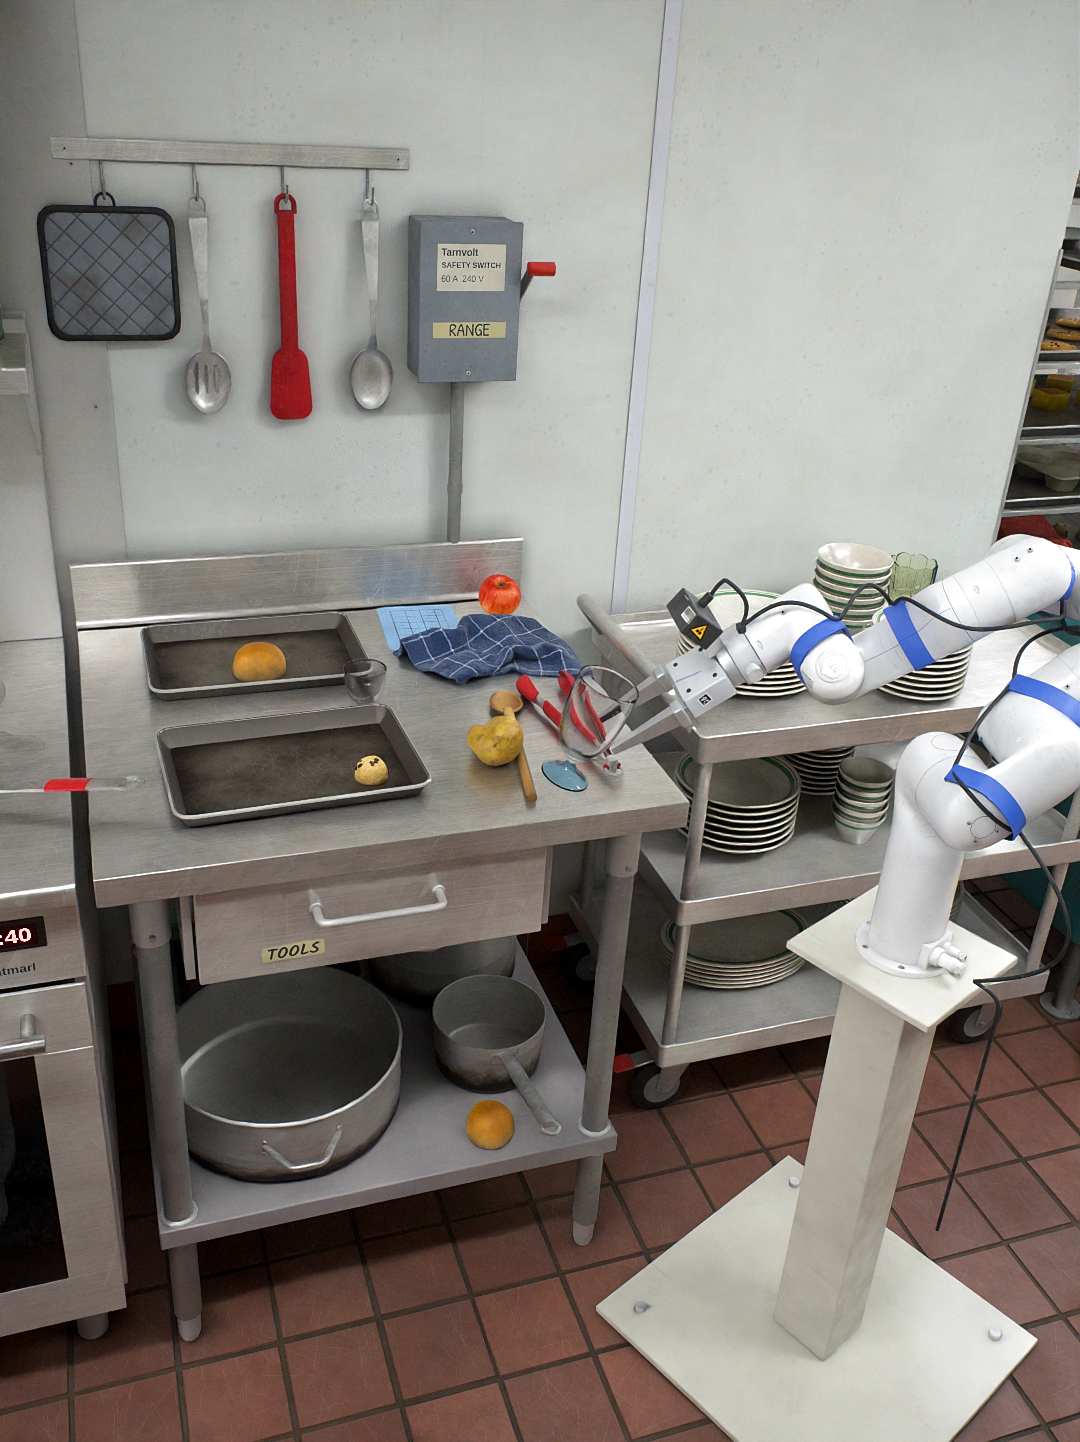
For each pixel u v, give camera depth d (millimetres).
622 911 1881
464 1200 2278
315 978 2228
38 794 1686
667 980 2550
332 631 2184
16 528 2004
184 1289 1944
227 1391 1938
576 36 2020
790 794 2333
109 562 2121
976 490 2664
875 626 1659
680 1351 2027
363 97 1963
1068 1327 2124
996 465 2651
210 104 1902
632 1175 2350
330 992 2235
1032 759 1491
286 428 2153
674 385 2341
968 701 2275
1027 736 1507
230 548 2215
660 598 2538
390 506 2273
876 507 2603
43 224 1881
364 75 1950
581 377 2278
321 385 2139
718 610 2322
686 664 1649
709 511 2484
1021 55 2268
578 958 2749
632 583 2502
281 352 2071
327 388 2144
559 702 2004
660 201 2178
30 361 1909
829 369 2427
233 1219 1899
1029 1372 2044
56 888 1513
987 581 1534
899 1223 2292
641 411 2340
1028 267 2465
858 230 2319
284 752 1815
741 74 2128
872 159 2267
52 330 1948
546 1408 1943
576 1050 2631
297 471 2192
